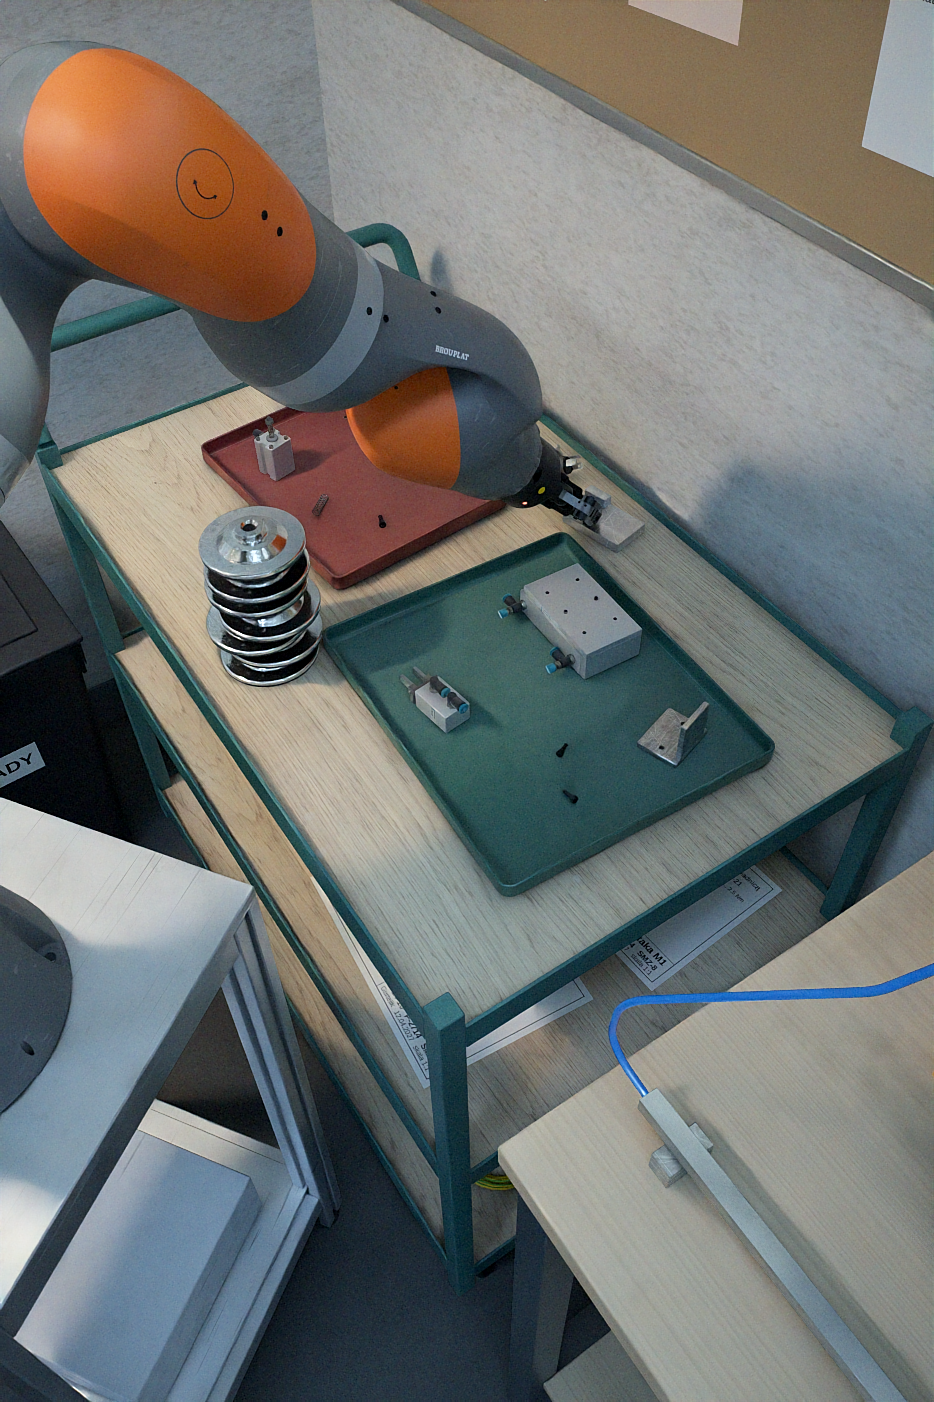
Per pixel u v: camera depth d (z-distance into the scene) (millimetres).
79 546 1505
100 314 1392
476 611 1241
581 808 1072
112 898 1026
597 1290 773
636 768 1102
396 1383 1515
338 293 845
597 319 1371
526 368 1019
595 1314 1420
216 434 1454
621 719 1141
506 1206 1465
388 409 1006
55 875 1042
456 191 1509
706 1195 787
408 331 916
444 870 1034
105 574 2031
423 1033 955
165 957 988
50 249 723
